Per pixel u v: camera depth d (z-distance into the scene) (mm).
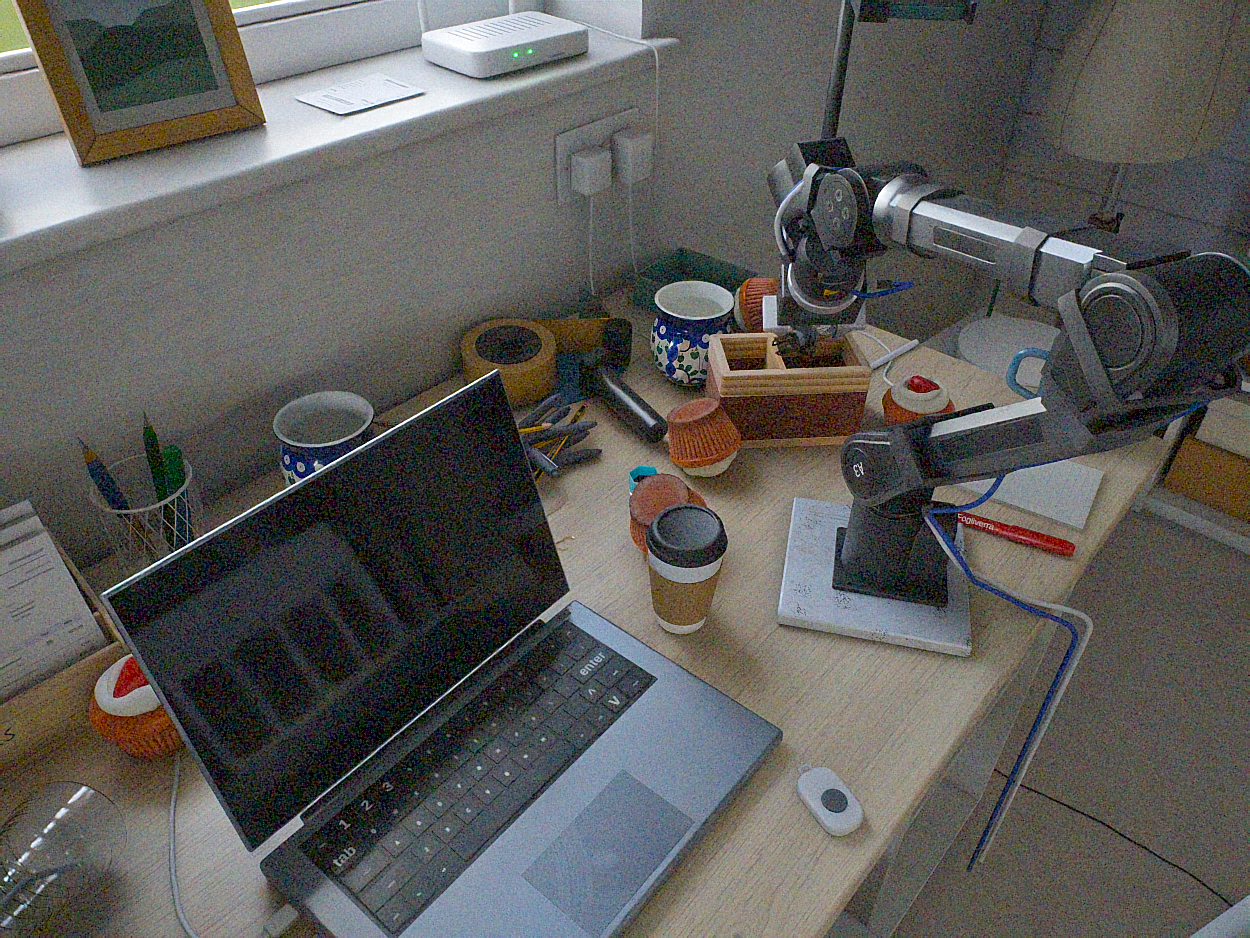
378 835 645
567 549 895
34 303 752
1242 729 1644
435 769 686
